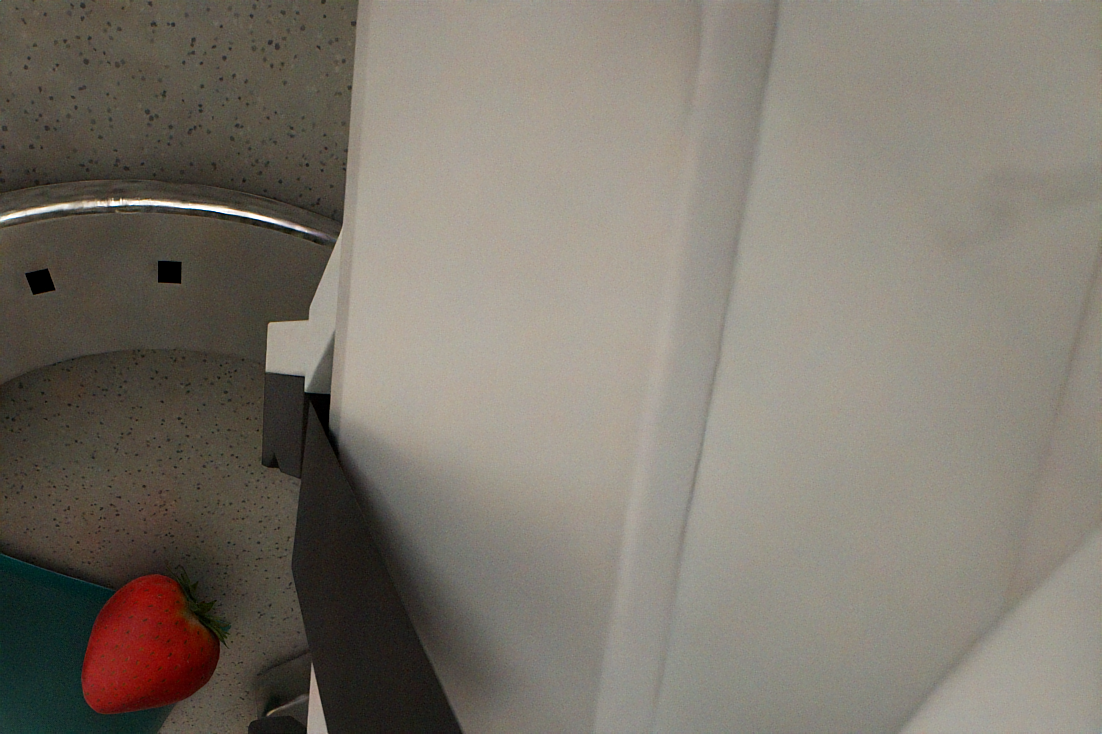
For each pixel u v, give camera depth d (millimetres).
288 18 134
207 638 205
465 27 51
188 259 150
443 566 56
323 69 139
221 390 178
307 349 102
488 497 51
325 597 60
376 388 63
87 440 184
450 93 53
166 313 156
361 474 65
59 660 230
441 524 56
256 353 163
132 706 206
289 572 216
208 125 143
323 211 155
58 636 223
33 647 225
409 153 57
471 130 51
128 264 149
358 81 65
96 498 195
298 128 145
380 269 61
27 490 192
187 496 197
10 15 130
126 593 202
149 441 186
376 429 63
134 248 148
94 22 132
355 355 65
